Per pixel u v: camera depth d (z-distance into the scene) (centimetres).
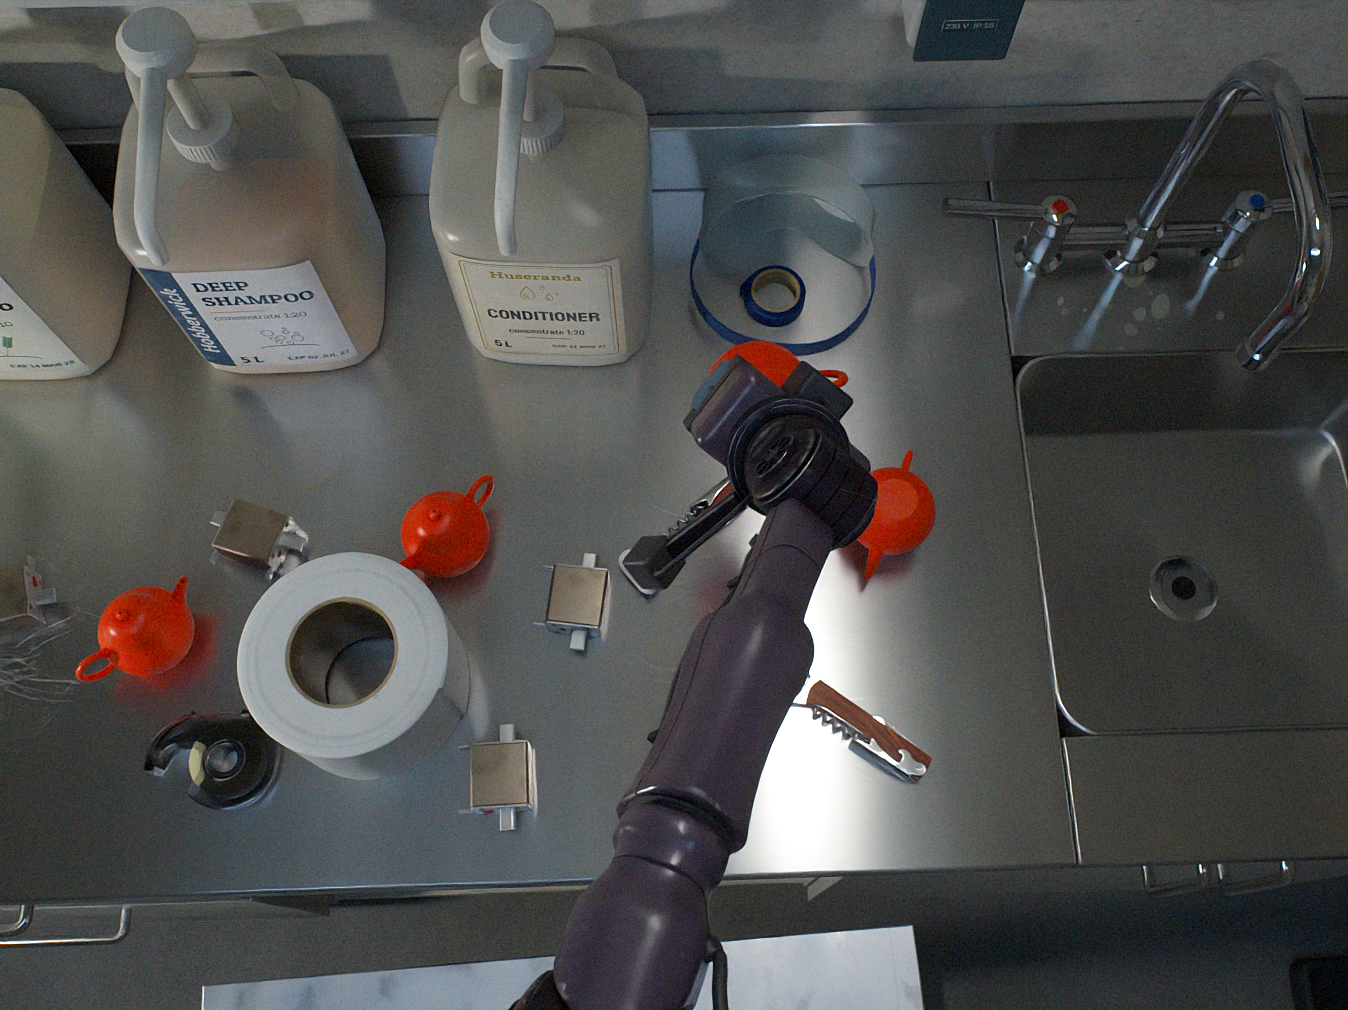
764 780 101.5
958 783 101.5
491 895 185.1
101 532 108.1
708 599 106.5
